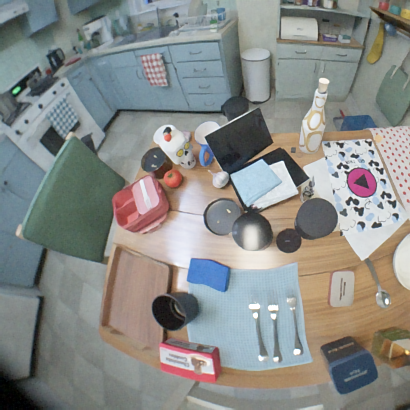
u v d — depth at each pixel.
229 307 0.186
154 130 1.413
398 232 0.343
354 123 1.470
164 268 0.215
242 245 0.243
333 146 0.595
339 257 0.306
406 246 0.298
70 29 0.807
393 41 1.107
